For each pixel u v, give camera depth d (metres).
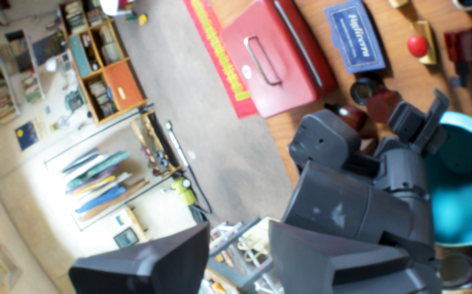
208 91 2.245
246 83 0.539
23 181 2.753
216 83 2.103
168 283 0.079
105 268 0.066
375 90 0.378
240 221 3.034
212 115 2.383
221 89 2.092
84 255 3.172
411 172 0.184
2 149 2.577
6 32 2.560
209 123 2.492
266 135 1.949
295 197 0.150
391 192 0.185
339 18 0.377
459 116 0.234
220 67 1.959
